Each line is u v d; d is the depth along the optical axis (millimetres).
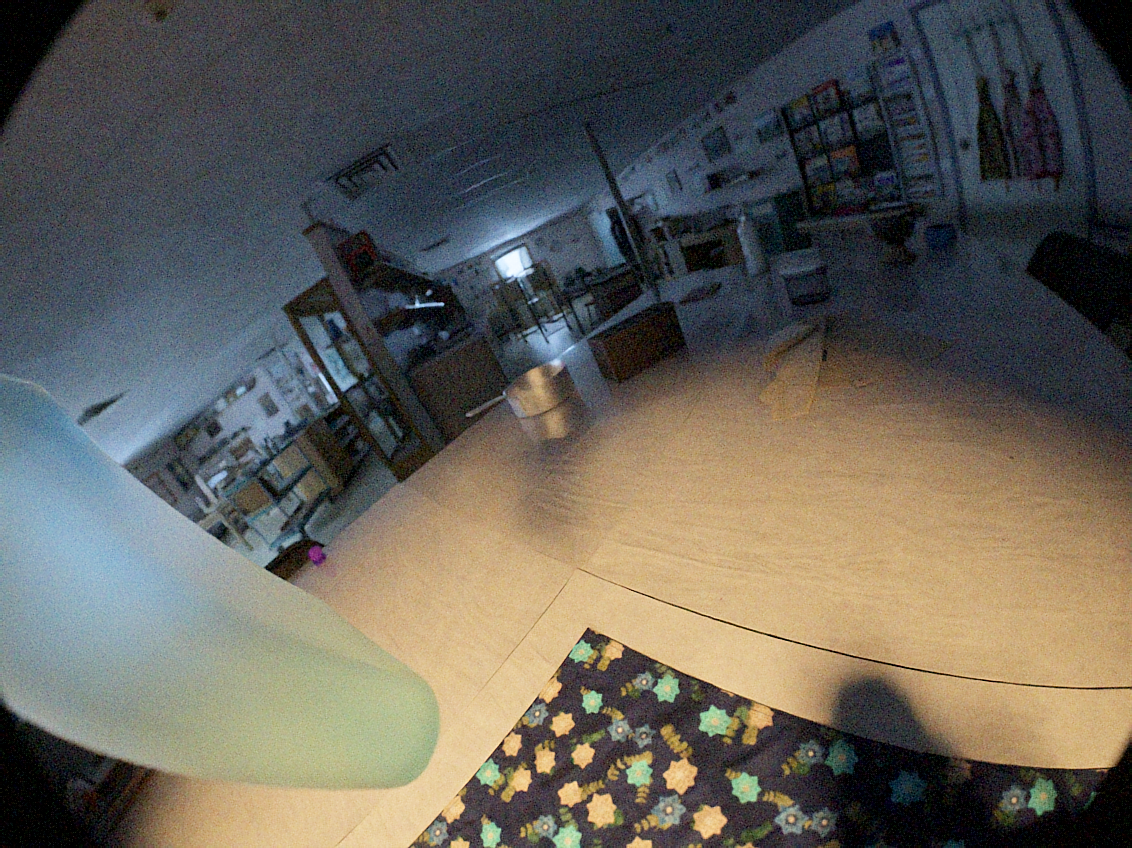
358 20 730
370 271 2076
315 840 170
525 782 210
